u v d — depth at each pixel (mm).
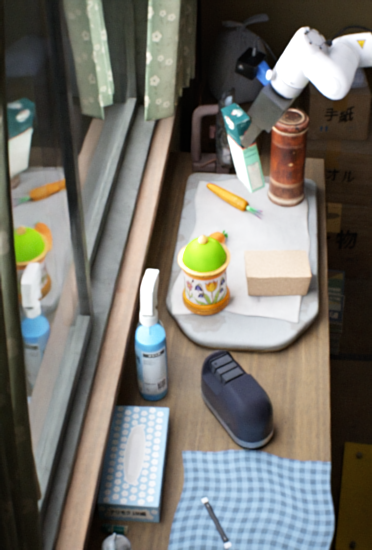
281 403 1836
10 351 782
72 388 1591
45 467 1452
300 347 1957
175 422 1806
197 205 2305
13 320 761
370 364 2961
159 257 2205
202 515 1631
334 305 2973
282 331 1949
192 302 1992
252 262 2027
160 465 1665
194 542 1587
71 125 1491
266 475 1697
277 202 2290
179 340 1984
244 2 3245
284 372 1902
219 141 2404
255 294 2026
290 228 2223
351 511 2505
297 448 1745
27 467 885
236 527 1609
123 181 2129
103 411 1613
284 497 1656
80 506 1455
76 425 1564
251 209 2266
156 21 2112
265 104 1883
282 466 1709
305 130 2186
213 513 1625
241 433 1720
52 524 1406
